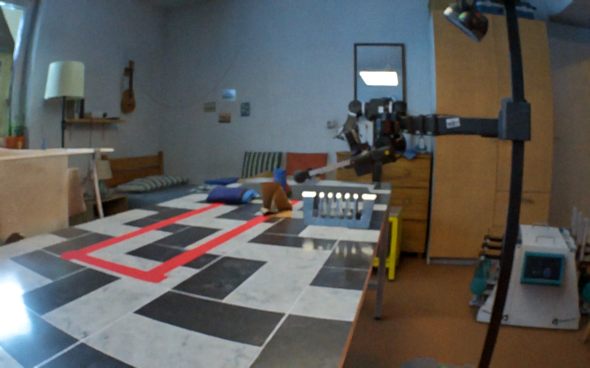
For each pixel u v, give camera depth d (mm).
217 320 394
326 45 3304
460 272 2491
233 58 3549
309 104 3401
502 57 2384
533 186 2416
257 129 3553
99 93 2865
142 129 3556
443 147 2579
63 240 634
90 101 2761
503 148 2458
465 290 2153
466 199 2568
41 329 292
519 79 801
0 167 762
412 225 2814
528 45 2311
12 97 1995
